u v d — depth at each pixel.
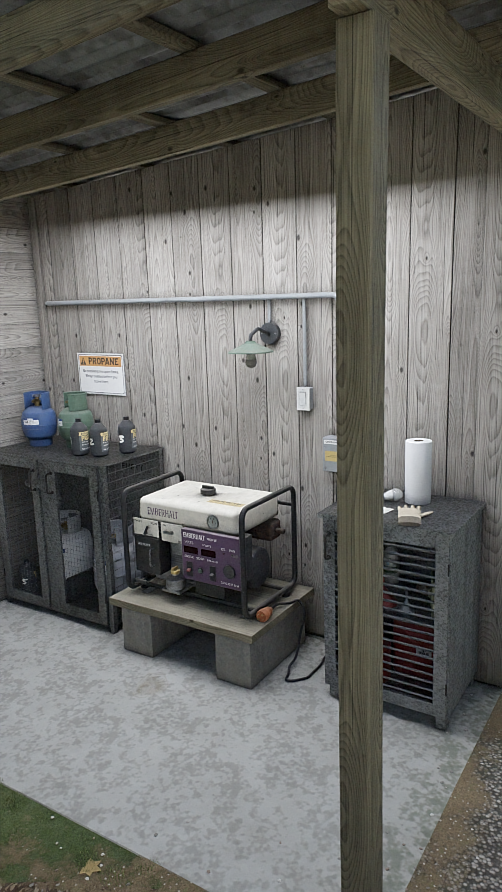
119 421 4.198
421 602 3.055
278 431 3.600
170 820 2.465
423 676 3.147
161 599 3.545
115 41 2.204
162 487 4.073
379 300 1.610
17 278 4.217
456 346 3.024
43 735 2.968
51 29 1.830
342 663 1.804
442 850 2.305
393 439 3.266
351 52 1.490
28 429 4.108
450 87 2.025
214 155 3.489
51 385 4.432
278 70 2.573
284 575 3.758
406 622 3.138
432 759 2.739
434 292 3.029
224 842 2.360
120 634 3.830
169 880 2.223
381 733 1.874
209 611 3.391
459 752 2.777
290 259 3.372
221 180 3.495
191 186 3.596
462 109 2.833
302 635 3.653
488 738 2.861
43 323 4.360
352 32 1.481
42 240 4.245
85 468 3.681
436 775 2.650
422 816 2.450
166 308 3.838
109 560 3.748
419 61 1.789
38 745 2.904
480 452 3.040
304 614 3.469
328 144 3.161
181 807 2.524
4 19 1.910
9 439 4.266
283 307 3.443
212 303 3.668
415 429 3.196
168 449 4.031
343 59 1.502
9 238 4.148
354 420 1.650
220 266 3.596
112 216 3.917
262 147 3.339
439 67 1.843
